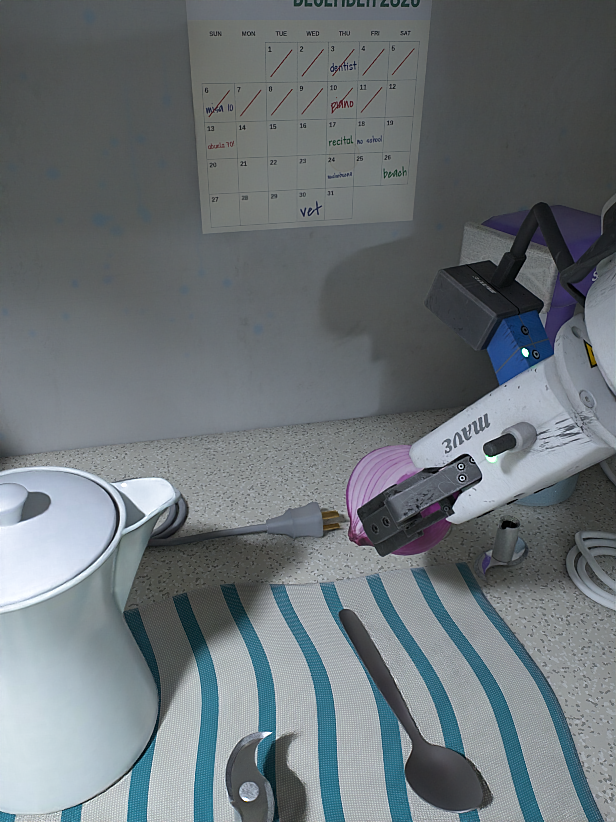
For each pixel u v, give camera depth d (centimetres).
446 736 46.2
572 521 66.0
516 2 62.4
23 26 54.4
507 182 71.1
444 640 53.2
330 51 60.6
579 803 42.6
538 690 49.4
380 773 43.9
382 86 63.1
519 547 62.1
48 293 65.5
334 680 49.8
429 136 66.7
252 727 46.4
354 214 68.7
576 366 29.3
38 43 55.2
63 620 36.2
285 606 55.7
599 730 47.0
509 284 35.1
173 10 56.3
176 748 45.0
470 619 55.0
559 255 29.5
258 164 64.0
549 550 62.4
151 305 68.6
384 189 68.1
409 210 69.9
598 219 56.5
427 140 66.8
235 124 61.7
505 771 44.3
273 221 67.1
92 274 65.6
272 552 61.2
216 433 77.7
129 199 62.9
